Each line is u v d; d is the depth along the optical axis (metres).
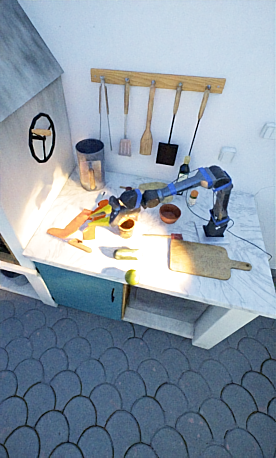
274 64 0.933
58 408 1.363
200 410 1.358
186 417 1.336
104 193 1.405
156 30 0.949
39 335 1.632
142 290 1.383
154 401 1.385
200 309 1.373
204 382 1.447
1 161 0.858
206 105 1.108
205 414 1.346
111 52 1.047
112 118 1.281
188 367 1.501
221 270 1.034
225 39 0.915
